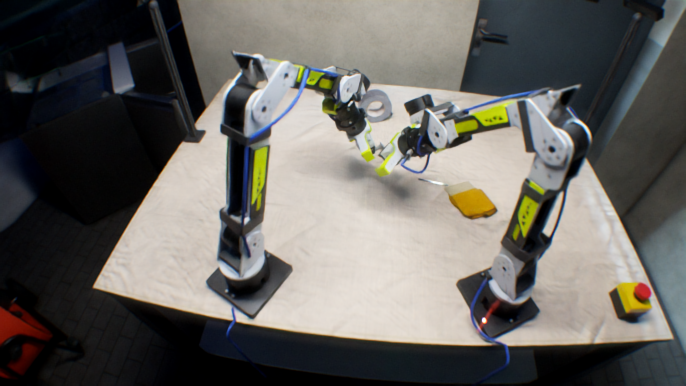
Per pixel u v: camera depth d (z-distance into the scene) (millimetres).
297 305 654
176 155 989
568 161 377
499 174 923
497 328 592
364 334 611
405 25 1260
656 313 589
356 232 784
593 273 680
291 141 1027
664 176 1554
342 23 1287
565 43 1361
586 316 606
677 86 1192
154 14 737
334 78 604
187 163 961
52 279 1596
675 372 1183
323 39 1348
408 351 1189
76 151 1575
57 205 2014
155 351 1369
